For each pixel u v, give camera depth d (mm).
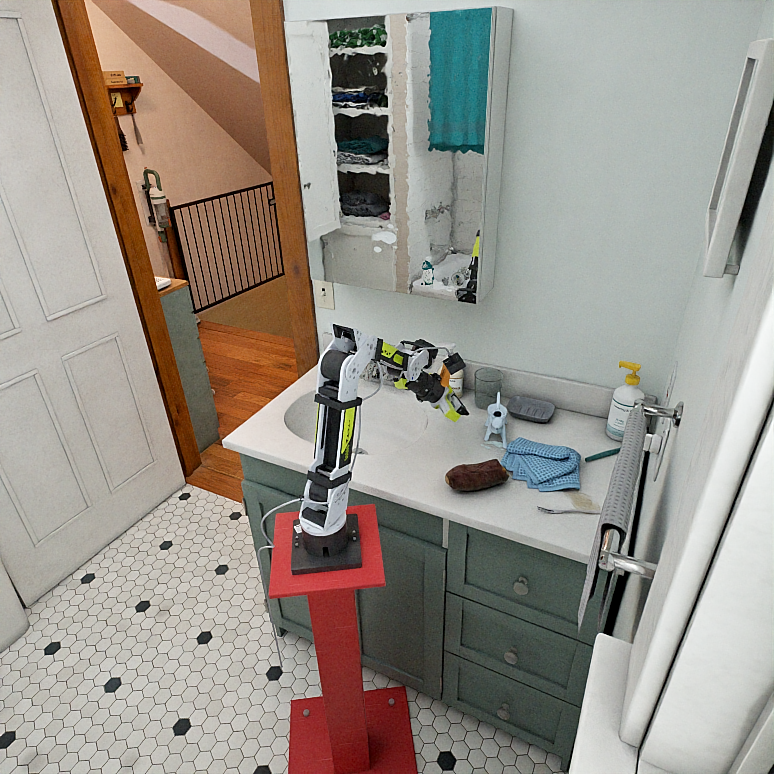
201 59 3486
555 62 1185
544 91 1220
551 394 1538
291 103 1492
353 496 1406
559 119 1232
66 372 2000
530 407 1548
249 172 4669
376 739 1631
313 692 1772
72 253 1925
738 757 404
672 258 1260
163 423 2458
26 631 1993
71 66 1828
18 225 1752
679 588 372
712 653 375
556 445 1404
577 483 1255
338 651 1275
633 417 774
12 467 1907
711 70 1075
